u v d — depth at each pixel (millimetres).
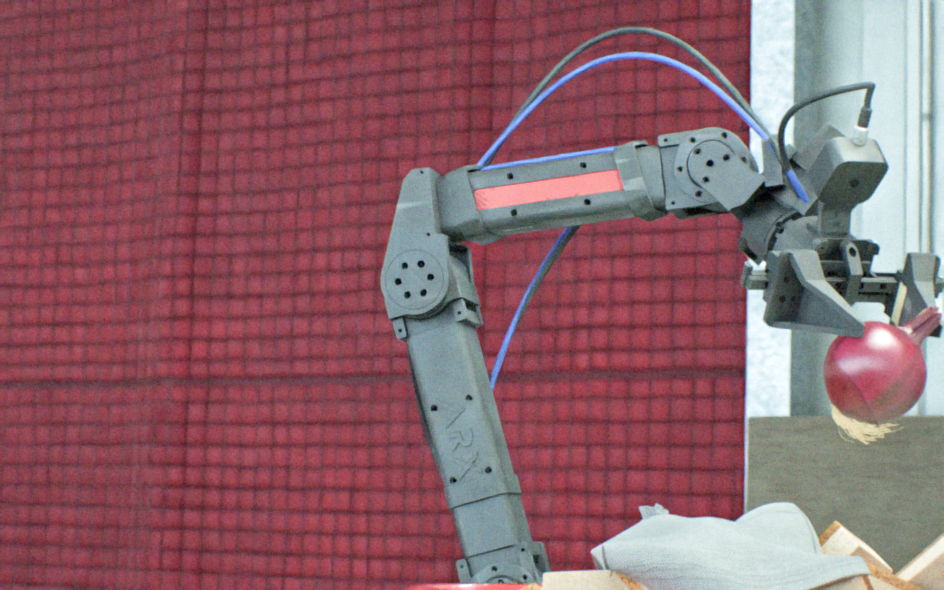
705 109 4435
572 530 4486
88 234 5279
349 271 4839
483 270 4675
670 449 4391
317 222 4911
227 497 4968
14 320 5355
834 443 4185
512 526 1819
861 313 4333
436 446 1842
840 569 1278
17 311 5353
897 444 4118
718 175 1794
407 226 1849
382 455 4746
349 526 4774
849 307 1661
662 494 4388
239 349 4992
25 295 5347
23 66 5420
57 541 5236
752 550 1307
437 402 1843
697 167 1799
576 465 4493
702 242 4409
